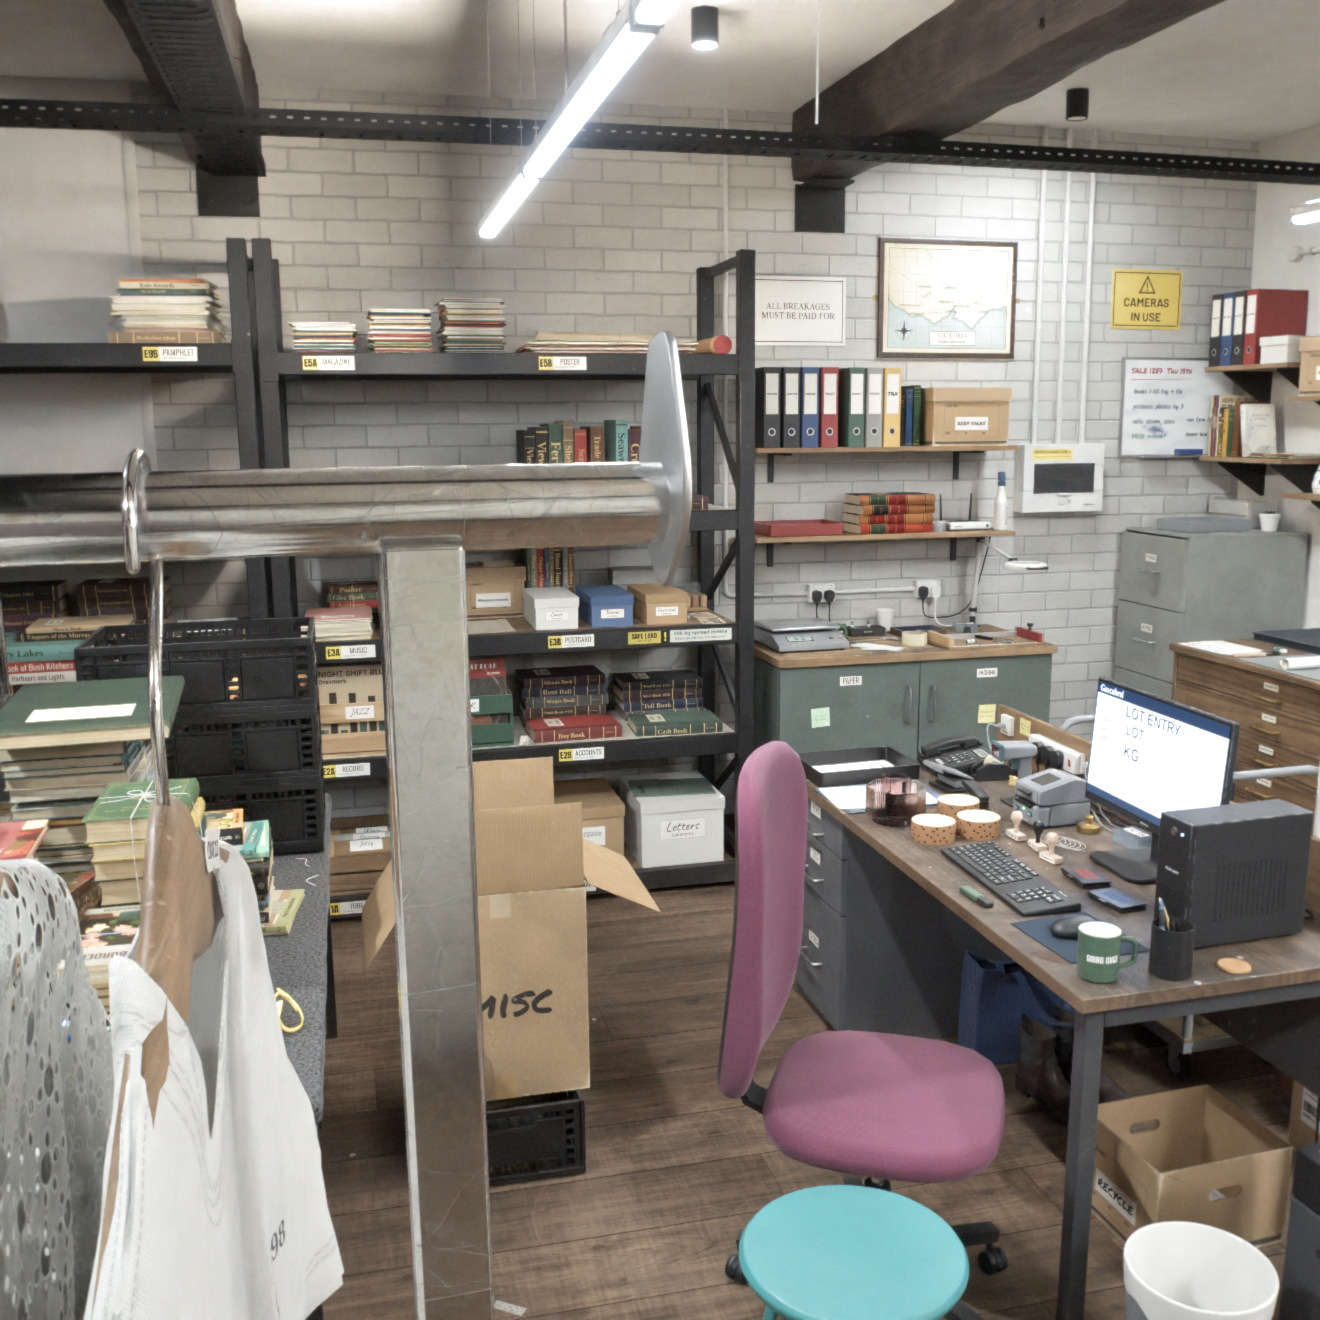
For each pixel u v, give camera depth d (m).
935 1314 1.948
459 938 0.390
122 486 0.336
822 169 5.000
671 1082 3.544
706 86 4.775
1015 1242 2.830
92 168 4.608
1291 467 5.454
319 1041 2.215
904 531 5.352
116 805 2.269
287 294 4.846
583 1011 3.089
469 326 4.514
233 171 4.619
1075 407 5.727
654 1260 2.782
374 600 4.922
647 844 4.956
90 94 4.565
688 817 4.979
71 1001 0.536
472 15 3.911
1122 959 2.547
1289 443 5.654
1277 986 2.479
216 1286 0.359
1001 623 5.823
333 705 4.597
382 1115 3.380
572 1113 3.080
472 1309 0.413
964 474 5.651
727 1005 2.394
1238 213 5.759
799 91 4.855
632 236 5.122
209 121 3.784
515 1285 2.703
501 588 5.027
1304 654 4.958
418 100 4.839
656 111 5.060
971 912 2.802
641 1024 3.890
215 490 0.351
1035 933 2.675
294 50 4.252
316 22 3.957
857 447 5.207
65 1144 0.491
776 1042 3.769
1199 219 5.717
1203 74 4.610
